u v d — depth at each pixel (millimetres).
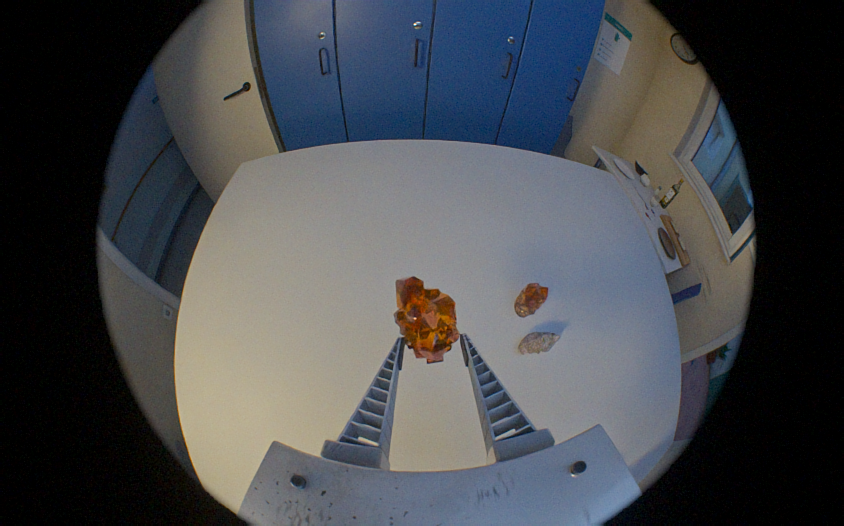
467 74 545
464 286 376
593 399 249
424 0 305
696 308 437
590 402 246
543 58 446
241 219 418
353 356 298
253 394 223
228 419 169
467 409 262
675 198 677
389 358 139
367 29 380
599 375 276
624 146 1116
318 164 531
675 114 436
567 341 322
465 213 464
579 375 283
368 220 437
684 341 476
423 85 583
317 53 415
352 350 303
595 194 571
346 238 411
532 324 342
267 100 841
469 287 375
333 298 345
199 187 1567
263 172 516
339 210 447
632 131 968
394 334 324
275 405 224
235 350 258
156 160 658
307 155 556
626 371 268
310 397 248
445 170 537
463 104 650
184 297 277
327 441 59
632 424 179
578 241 451
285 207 444
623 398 232
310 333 308
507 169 567
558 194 536
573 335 328
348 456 53
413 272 384
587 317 347
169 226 1071
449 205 472
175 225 1178
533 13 297
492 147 624
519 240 437
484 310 354
